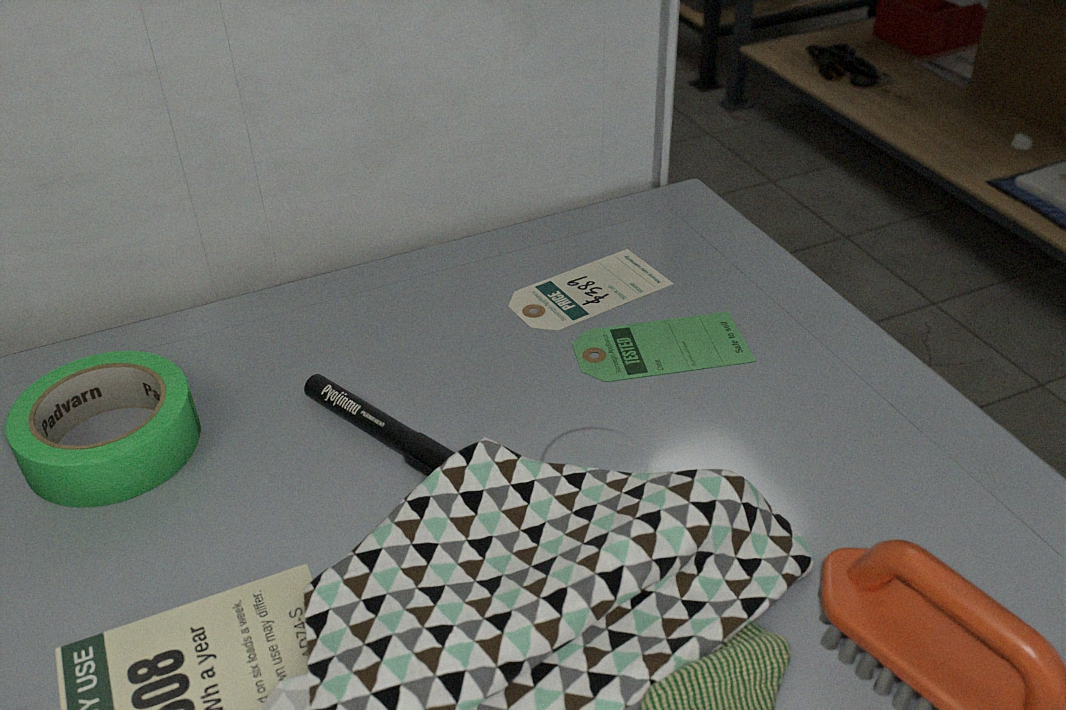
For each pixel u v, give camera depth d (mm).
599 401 689
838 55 3024
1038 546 580
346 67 757
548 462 645
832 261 2584
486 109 823
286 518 615
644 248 835
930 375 703
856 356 721
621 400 689
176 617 559
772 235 2688
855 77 2927
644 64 861
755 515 576
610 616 548
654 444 655
